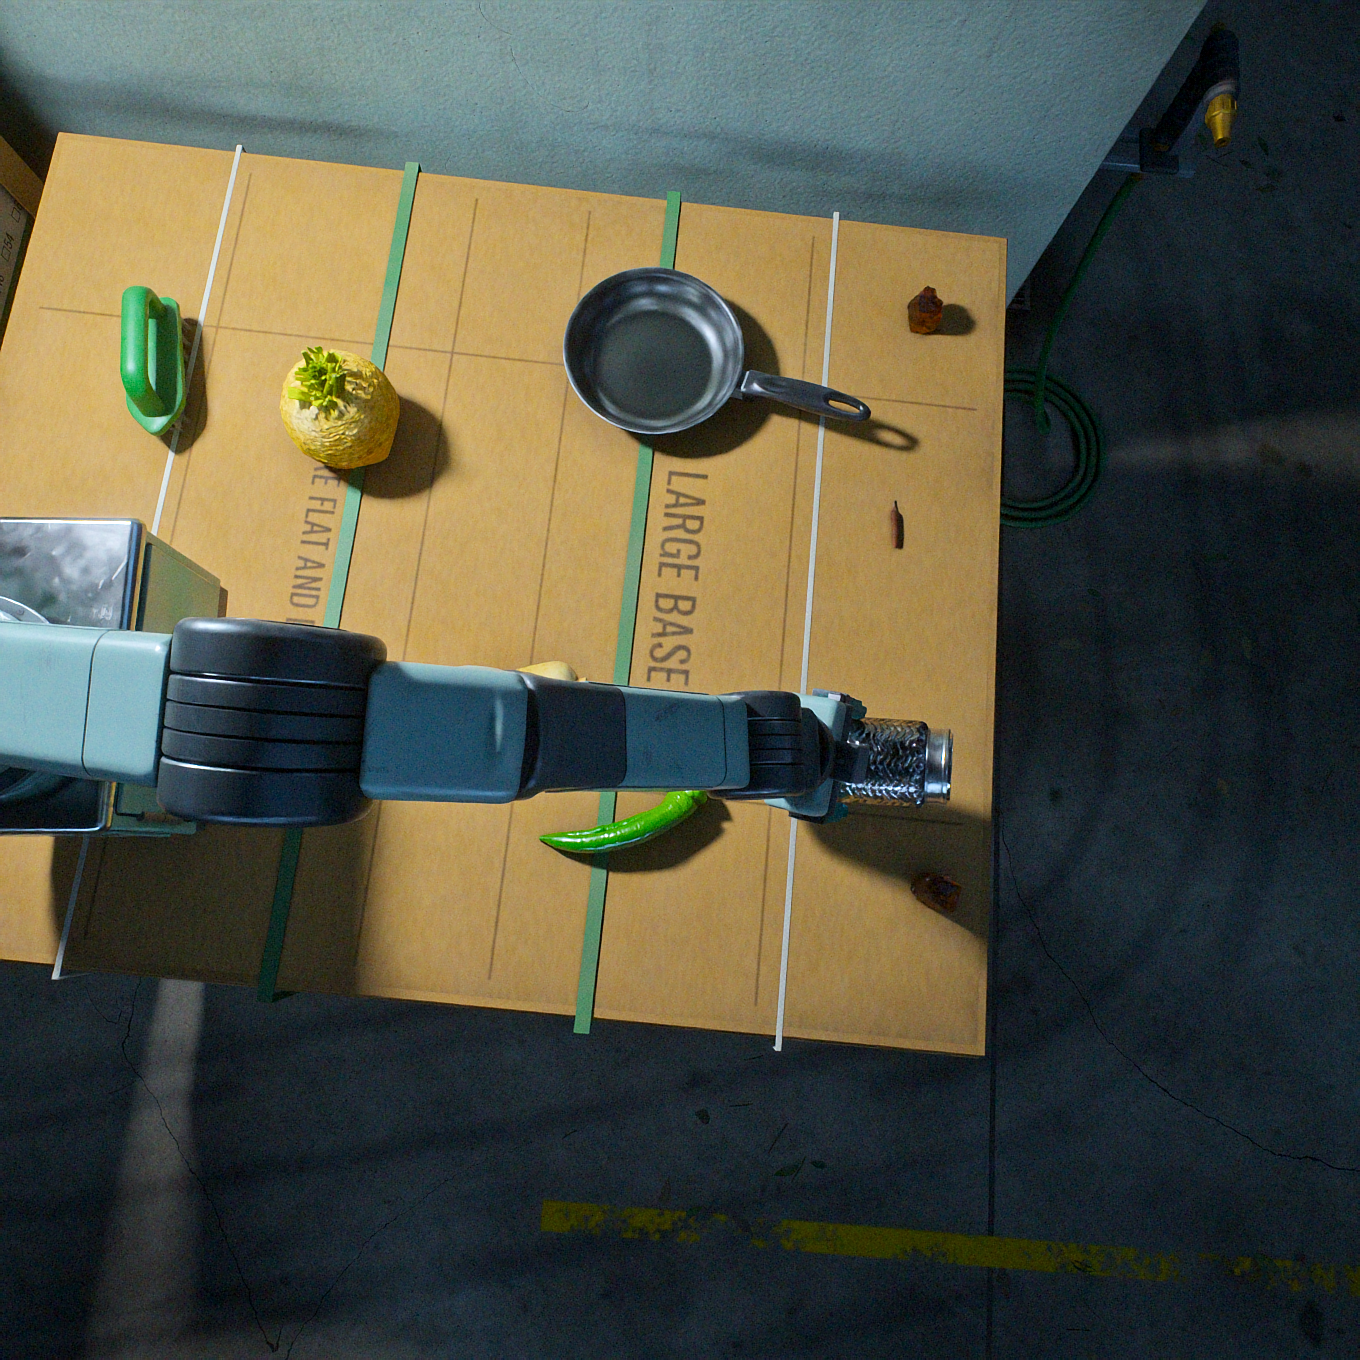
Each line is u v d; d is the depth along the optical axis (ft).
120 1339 5.103
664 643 3.305
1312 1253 5.397
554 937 3.091
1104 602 6.151
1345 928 5.778
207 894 3.081
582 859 3.145
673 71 3.384
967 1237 5.348
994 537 3.429
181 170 3.616
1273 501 6.338
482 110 3.641
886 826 3.202
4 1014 5.414
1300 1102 5.562
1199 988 5.675
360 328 3.508
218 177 3.616
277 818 1.367
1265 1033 5.635
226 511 3.347
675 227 3.632
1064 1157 5.455
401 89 3.574
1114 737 5.971
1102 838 5.838
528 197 3.645
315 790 1.397
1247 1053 5.608
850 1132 5.443
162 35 3.426
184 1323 5.129
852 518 3.424
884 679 3.306
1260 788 5.937
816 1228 5.330
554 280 3.577
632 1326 5.201
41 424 3.389
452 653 3.271
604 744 1.714
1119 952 5.702
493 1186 5.320
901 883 3.166
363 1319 5.162
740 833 3.181
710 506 3.414
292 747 1.374
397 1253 5.234
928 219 4.017
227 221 3.579
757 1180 5.374
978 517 3.442
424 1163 5.332
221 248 3.555
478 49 3.365
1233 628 6.146
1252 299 6.646
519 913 3.103
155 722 1.433
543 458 3.429
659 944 3.098
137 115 3.827
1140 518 6.280
